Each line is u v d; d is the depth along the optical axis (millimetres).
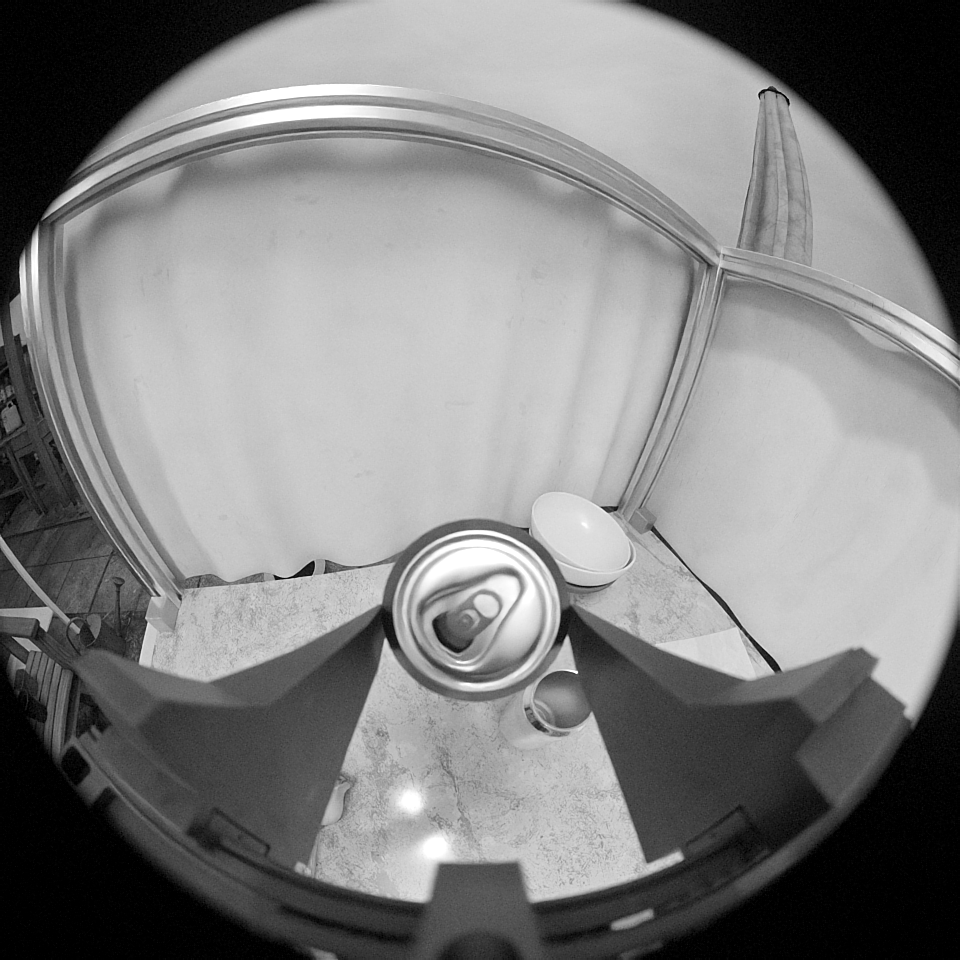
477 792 194
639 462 535
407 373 304
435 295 260
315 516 367
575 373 373
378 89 83
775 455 305
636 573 466
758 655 305
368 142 144
